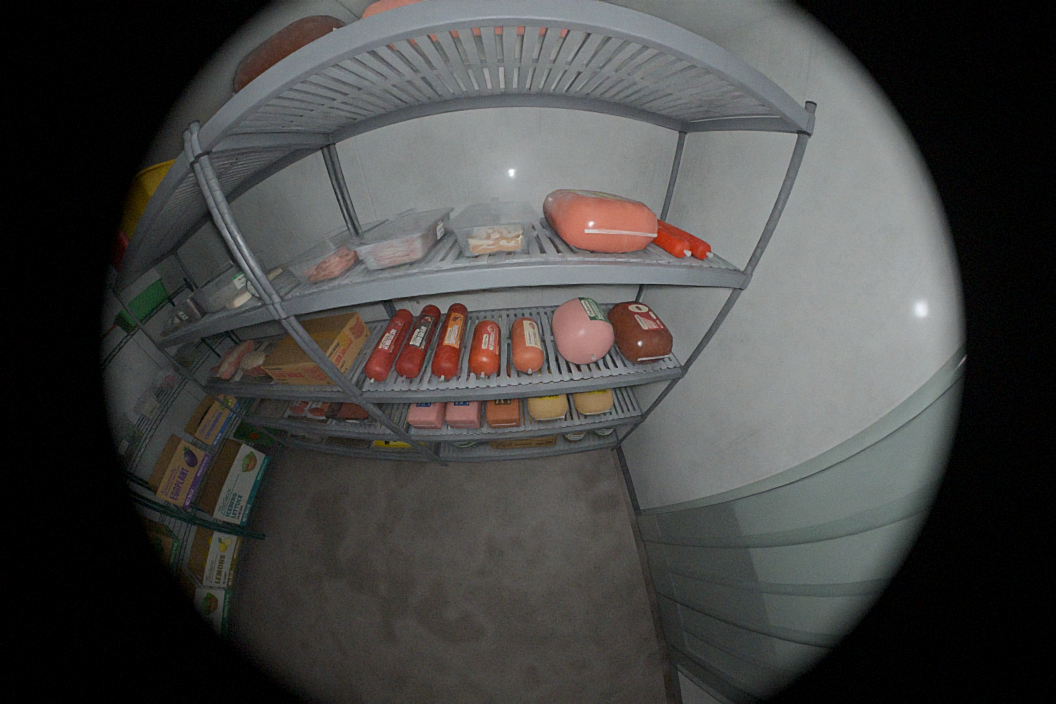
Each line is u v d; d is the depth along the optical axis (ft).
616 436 4.172
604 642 1.669
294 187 1.420
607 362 2.301
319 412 2.826
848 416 0.571
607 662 1.366
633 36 0.357
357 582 2.121
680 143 1.554
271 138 0.609
